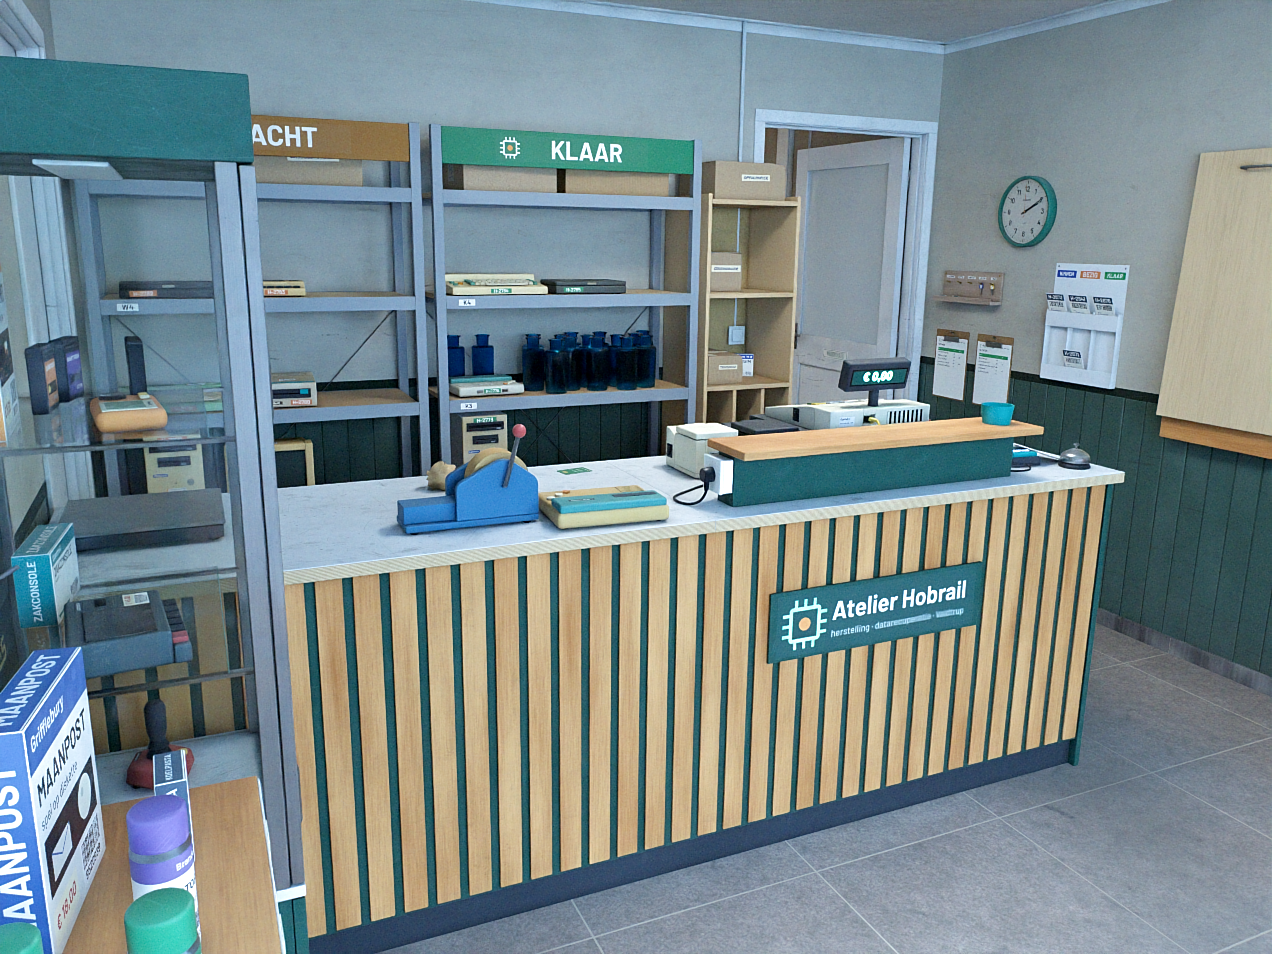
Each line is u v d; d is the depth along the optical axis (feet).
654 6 13.102
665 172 12.464
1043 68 13.648
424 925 7.231
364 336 12.632
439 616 6.692
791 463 7.830
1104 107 12.808
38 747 2.940
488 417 12.207
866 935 7.365
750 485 7.713
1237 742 10.313
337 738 6.572
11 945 2.372
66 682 3.230
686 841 8.074
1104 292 13.024
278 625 4.288
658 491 8.147
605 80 13.237
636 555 7.227
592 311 13.844
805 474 7.908
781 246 13.769
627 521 7.149
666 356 14.285
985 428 8.419
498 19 12.504
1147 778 9.592
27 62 3.503
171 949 2.480
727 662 7.797
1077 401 13.581
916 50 15.120
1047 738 9.535
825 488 8.020
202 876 3.441
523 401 12.301
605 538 6.983
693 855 8.135
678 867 8.096
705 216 12.895
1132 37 12.357
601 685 7.334
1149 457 12.620
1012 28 14.043
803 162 18.211
